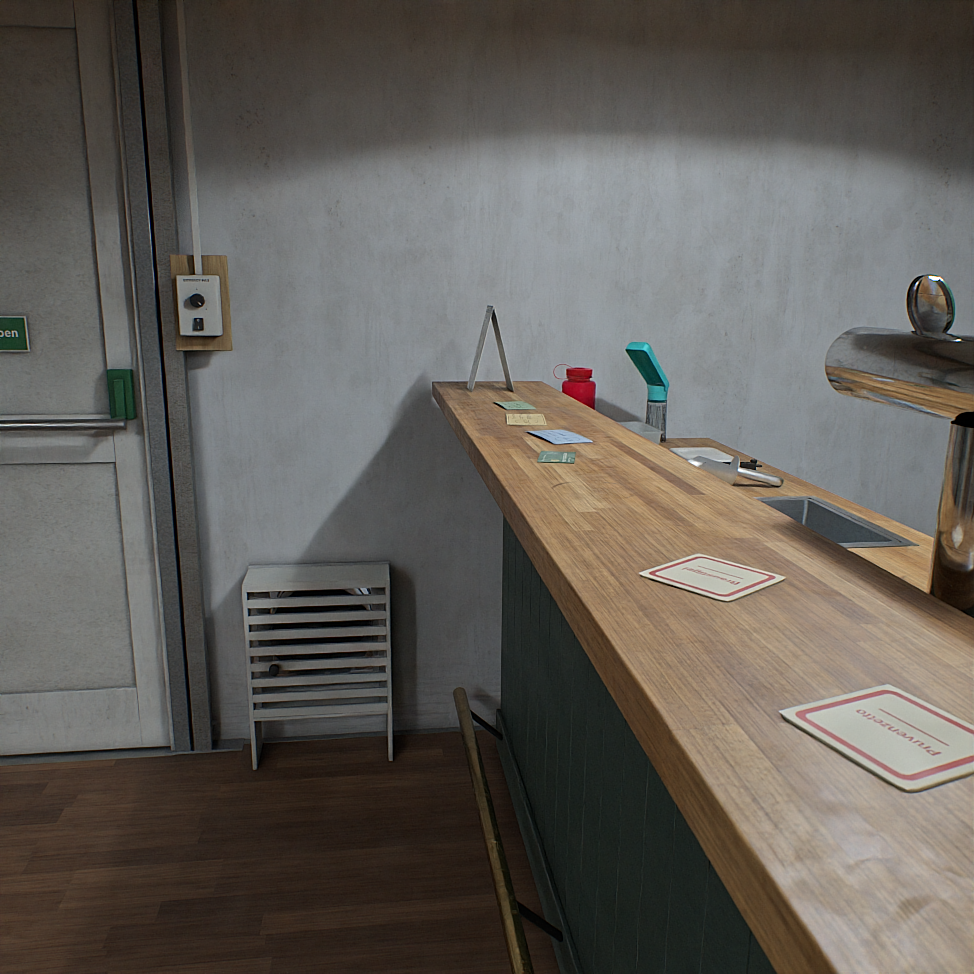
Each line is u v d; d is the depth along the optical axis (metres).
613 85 2.313
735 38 2.332
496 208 2.347
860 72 2.392
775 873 0.383
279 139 2.235
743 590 0.734
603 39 2.282
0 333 2.225
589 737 1.500
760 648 0.622
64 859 2.060
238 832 2.168
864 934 0.347
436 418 2.462
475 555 2.568
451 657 2.635
